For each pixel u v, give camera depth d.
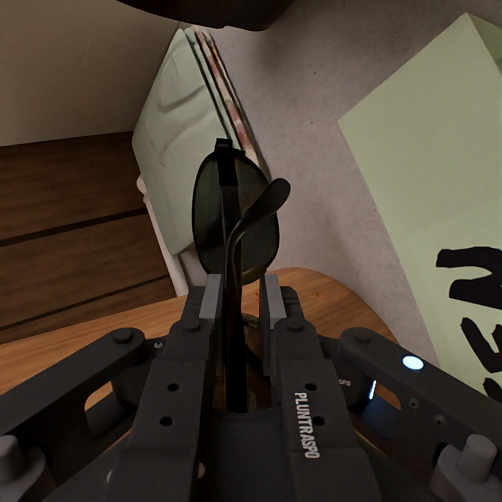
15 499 0.055
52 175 0.447
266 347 0.108
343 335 0.093
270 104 0.259
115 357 0.084
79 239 0.445
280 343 0.090
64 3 0.261
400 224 0.131
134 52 0.349
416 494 0.050
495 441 0.058
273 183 0.141
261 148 0.281
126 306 0.455
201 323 0.100
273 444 0.061
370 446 0.061
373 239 0.216
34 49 0.292
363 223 0.219
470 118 0.100
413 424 0.073
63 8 0.265
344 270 0.242
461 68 0.098
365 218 0.217
